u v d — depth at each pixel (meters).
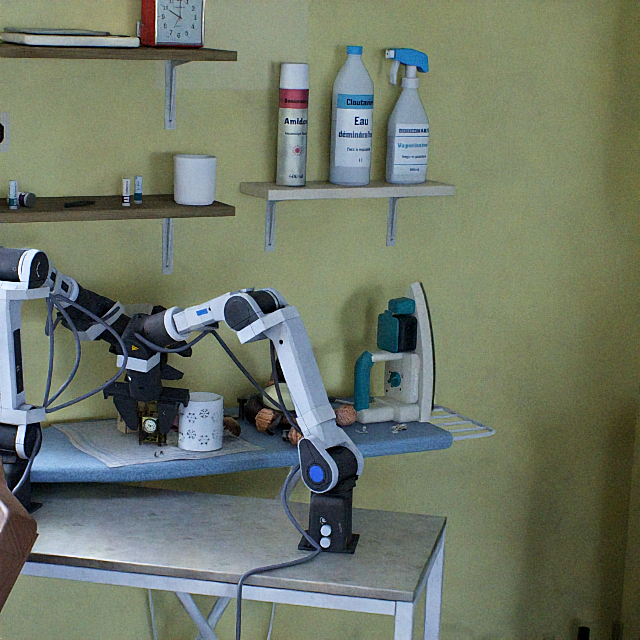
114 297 3.174
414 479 3.580
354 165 3.244
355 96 3.218
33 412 2.719
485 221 3.539
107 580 2.552
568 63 3.562
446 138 3.454
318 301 3.385
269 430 3.073
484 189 3.523
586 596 3.870
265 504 2.849
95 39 2.870
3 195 3.034
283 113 3.183
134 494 2.878
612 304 3.743
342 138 3.237
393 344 3.187
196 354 3.279
